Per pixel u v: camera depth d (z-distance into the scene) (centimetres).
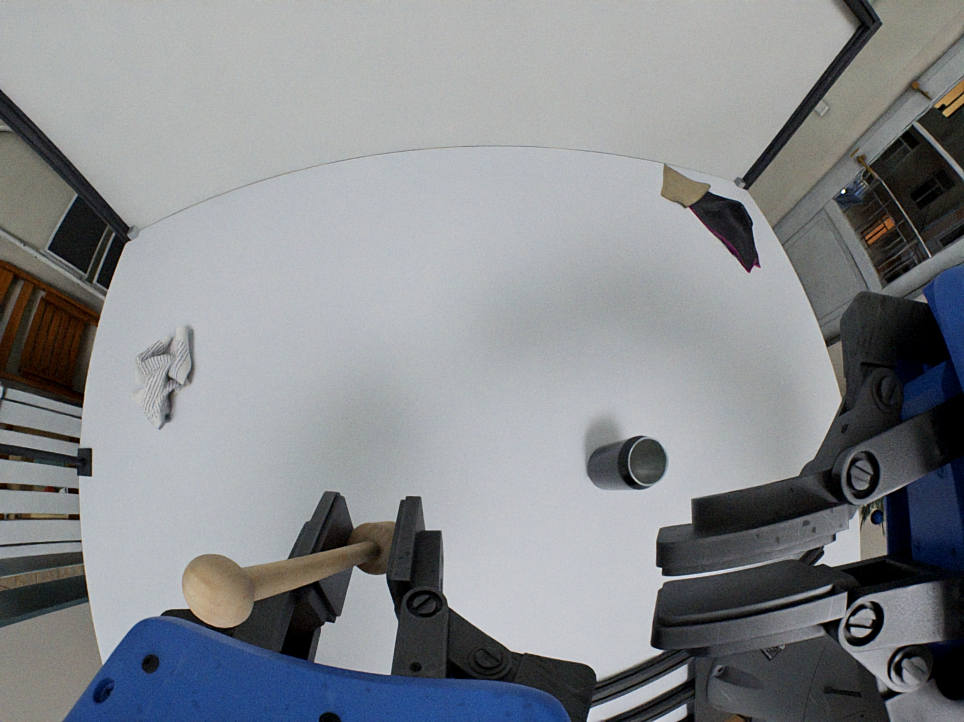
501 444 45.5
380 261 53.0
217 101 34.8
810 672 17.0
